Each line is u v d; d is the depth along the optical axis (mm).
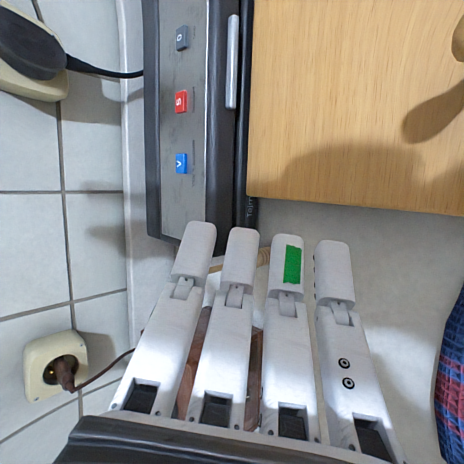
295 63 234
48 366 364
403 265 228
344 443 71
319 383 297
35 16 331
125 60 375
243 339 92
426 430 231
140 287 443
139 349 86
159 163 339
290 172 248
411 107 178
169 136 315
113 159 406
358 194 208
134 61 382
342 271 118
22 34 267
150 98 342
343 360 89
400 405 241
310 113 229
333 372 87
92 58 367
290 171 248
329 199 225
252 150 277
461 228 198
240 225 309
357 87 201
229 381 80
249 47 278
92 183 392
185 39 273
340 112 211
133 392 78
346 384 82
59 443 420
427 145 174
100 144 391
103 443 54
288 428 73
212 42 254
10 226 336
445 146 168
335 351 92
